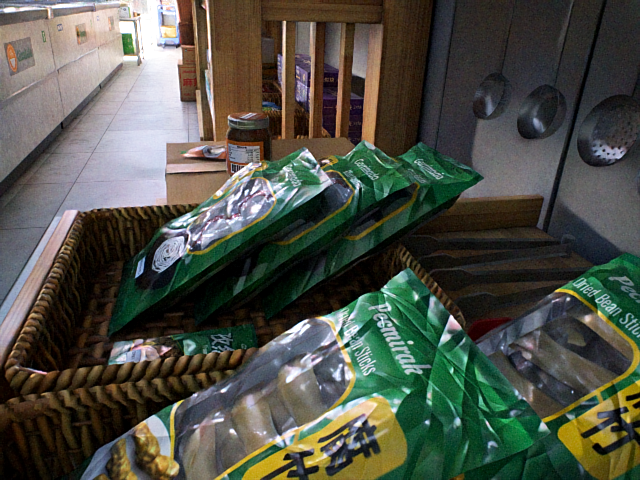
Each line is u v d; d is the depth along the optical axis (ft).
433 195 1.708
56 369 1.409
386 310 0.947
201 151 3.031
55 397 1.067
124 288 1.861
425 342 0.868
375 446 0.693
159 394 1.112
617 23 2.086
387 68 3.689
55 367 1.403
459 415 0.716
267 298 1.816
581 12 2.273
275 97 5.956
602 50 2.172
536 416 0.686
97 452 1.010
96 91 16.626
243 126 2.449
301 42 8.026
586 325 1.071
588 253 2.332
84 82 14.415
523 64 2.695
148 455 0.931
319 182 1.660
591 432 0.863
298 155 1.932
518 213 2.541
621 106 1.807
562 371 0.987
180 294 1.655
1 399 1.186
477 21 3.096
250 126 2.450
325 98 4.585
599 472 0.814
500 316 1.834
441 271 1.937
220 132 3.601
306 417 0.836
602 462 0.816
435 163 1.894
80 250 1.834
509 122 2.851
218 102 3.509
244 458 0.795
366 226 1.755
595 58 2.213
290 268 1.730
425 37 3.655
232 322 1.721
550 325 1.127
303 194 1.604
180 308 1.791
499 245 2.269
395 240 1.764
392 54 3.653
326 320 0.985
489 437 0.686
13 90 8.681
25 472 1.095
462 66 3.304
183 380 1.127
